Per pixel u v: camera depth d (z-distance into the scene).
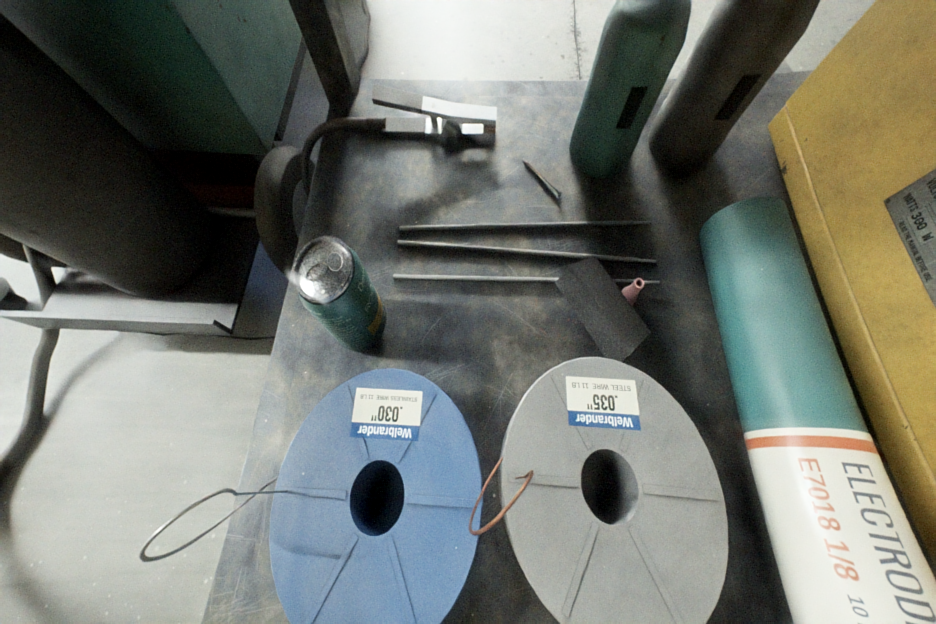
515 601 0.323
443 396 0.331
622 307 0.375
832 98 0.399
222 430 0.610
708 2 0.924
